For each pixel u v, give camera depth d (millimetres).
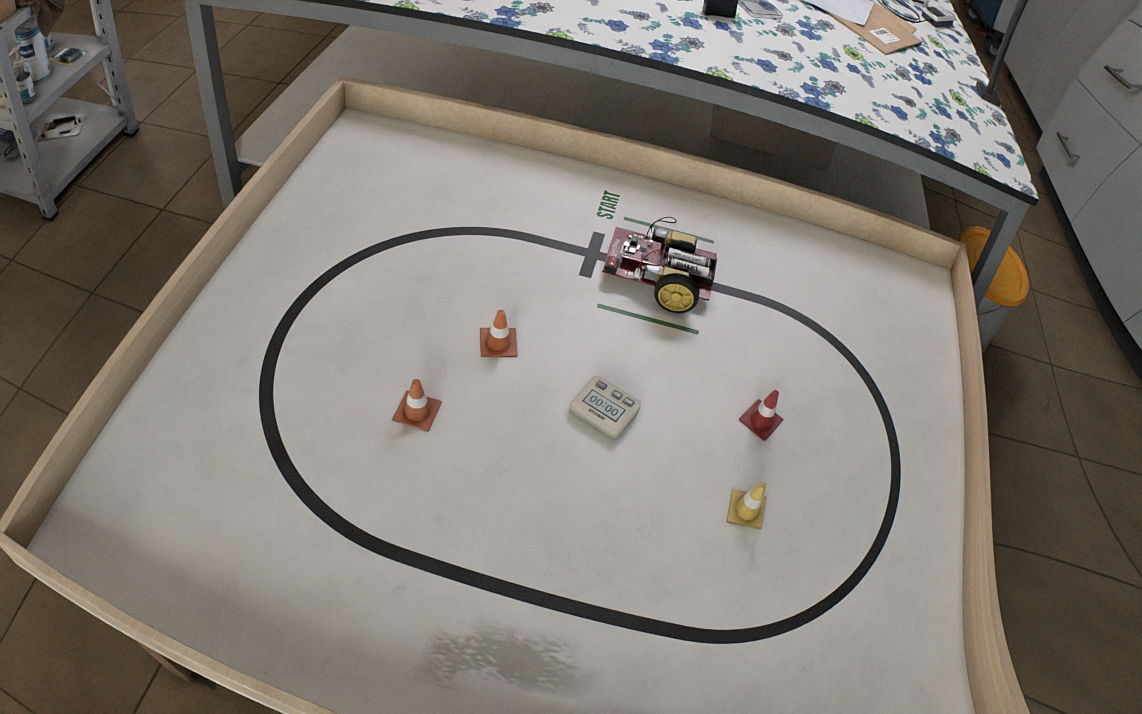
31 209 2084
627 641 763
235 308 1103
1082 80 2009
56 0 1765
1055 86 2345
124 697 1145
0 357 1698
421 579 824
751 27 1350
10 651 1169
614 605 796
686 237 1148
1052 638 1140
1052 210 2165
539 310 1104
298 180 1301
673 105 2024
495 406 991
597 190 1288
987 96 1257
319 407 987
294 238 1203
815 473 902
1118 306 1652
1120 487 1371
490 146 1368
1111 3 2125
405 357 1045
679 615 781
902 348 1042
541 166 1330
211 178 2166
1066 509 1332
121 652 1214
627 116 1979
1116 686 1094
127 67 2626
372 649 763
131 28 2847
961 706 640
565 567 833
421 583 821
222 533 857
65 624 1238
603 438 955
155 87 2518
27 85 1838
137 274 1902
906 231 1160
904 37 1399
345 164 1331
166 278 1893
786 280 1146
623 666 741
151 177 2173
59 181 2044
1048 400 1560
